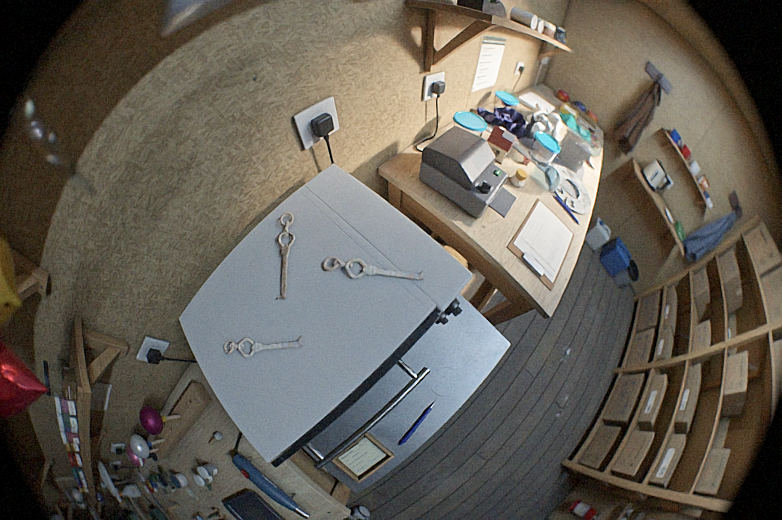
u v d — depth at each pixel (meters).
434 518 0.942
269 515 0.344
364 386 0.303
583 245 1.529
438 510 0.968
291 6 0.115
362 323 0.326
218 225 0.350
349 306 0.333
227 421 0.443
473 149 0.466
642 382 0.735
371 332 0.322
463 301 0.597
